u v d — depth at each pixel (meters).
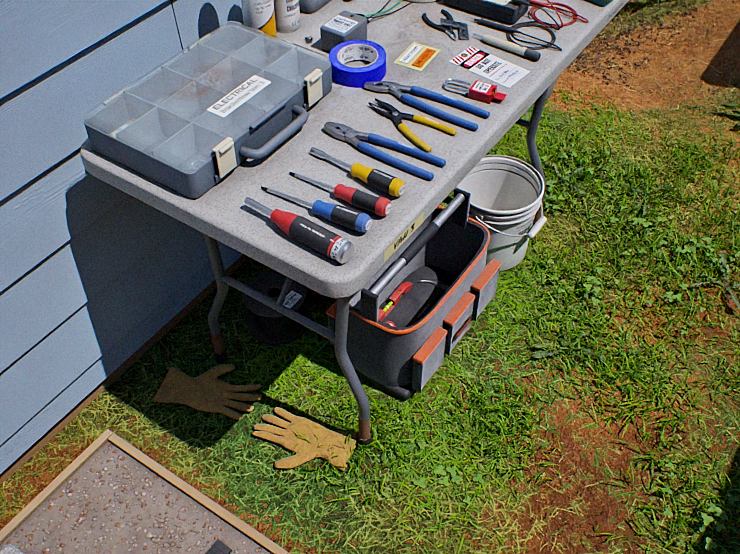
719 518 1.792
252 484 1.847
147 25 1.618
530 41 1.725
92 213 1.696
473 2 1.779
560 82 2.931
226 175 1.413
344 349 1.699
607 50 3.301
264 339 2.120
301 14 1.800
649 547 1.747
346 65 1.596
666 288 2.211
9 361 1.672
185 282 2.094
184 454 1.900
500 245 2.209
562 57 1.687
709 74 3.002
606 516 1.795
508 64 1.664
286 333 2.130
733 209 2.472
